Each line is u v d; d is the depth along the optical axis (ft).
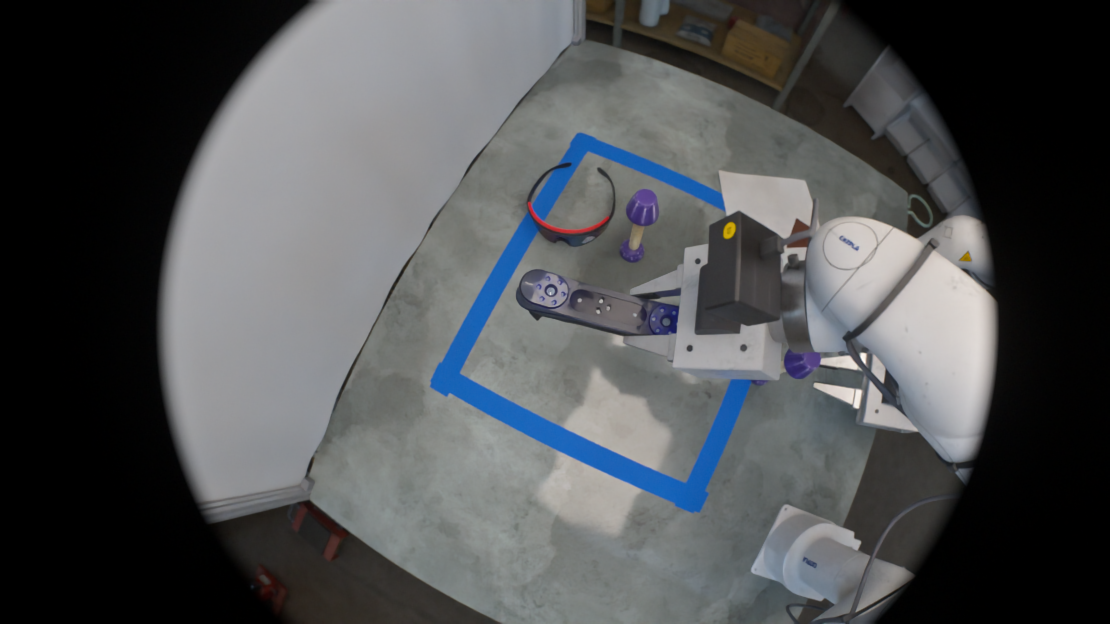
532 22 1.879
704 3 5.483
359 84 1.106
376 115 1.283
